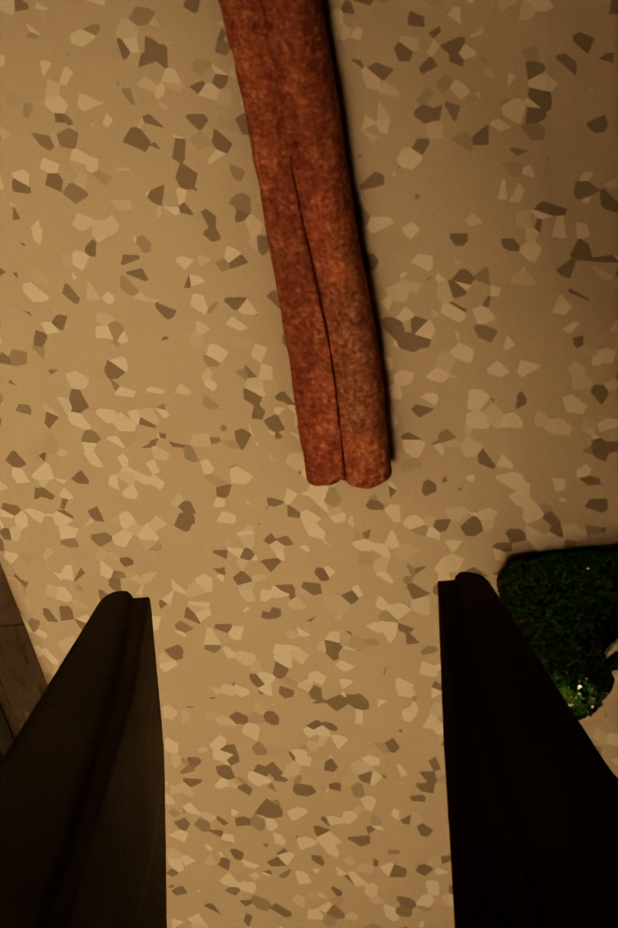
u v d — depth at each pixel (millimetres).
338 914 344
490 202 268
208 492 307
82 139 282
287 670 320
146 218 285
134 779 133
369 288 280
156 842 142
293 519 304
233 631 319
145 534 314
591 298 270
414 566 302
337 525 302
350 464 289
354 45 262
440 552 299
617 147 258
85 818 120
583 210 264
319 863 339
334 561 306
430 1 255
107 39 273
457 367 282
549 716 124
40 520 319
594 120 257
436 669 310
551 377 278
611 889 107
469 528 295
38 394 307
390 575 304
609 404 278
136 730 134
